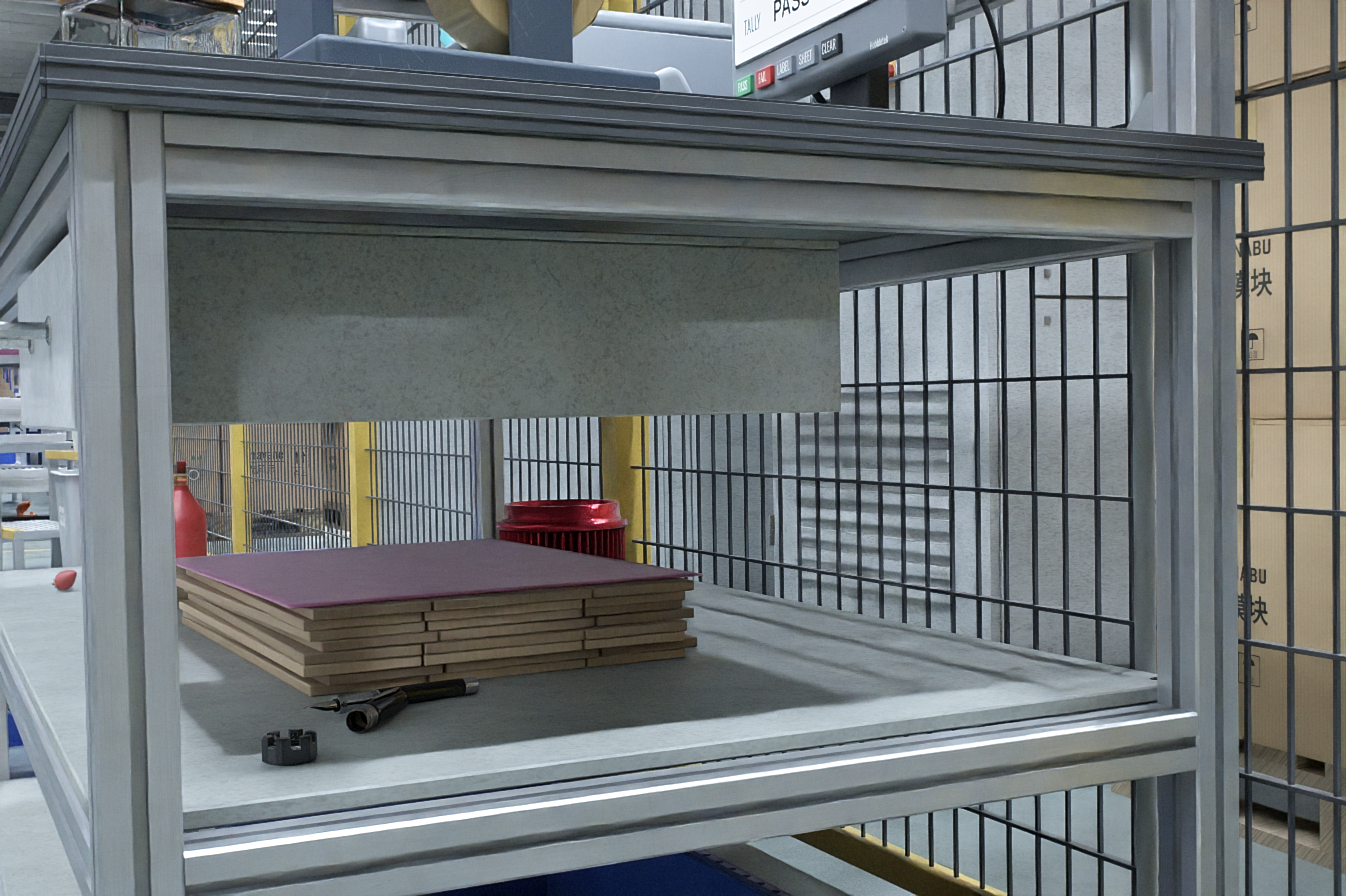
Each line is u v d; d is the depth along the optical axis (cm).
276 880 79.8
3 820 187.1
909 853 155.5
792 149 90.6
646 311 97.2
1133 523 125.7
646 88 91.6
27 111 78.6
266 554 151.6
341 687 112.6
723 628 142.1
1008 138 96.9
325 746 95.0
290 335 87.4
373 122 79.8
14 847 175.2
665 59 136.8
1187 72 105.6
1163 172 102.7
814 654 126.5
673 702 107.1
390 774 87.4
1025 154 97.6
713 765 93.4
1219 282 106.8
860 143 92.1
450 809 84.2
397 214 117.5
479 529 237.7
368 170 80.1
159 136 75.4
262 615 121.8
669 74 126.6
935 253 133.6
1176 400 108.6
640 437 211.2
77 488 465.7
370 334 89.4
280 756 89.8
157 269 75.5
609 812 86.9
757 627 142.4
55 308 90.5
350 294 88.9
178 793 76.5
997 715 103.9
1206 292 106.1
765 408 101.2
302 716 104.5
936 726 101.7
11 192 102.4
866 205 93.7
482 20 88.9
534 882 138.9
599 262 95.7
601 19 134.0
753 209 90.2
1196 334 105.8
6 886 160.7
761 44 120.8
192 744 96.3
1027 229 99.3
